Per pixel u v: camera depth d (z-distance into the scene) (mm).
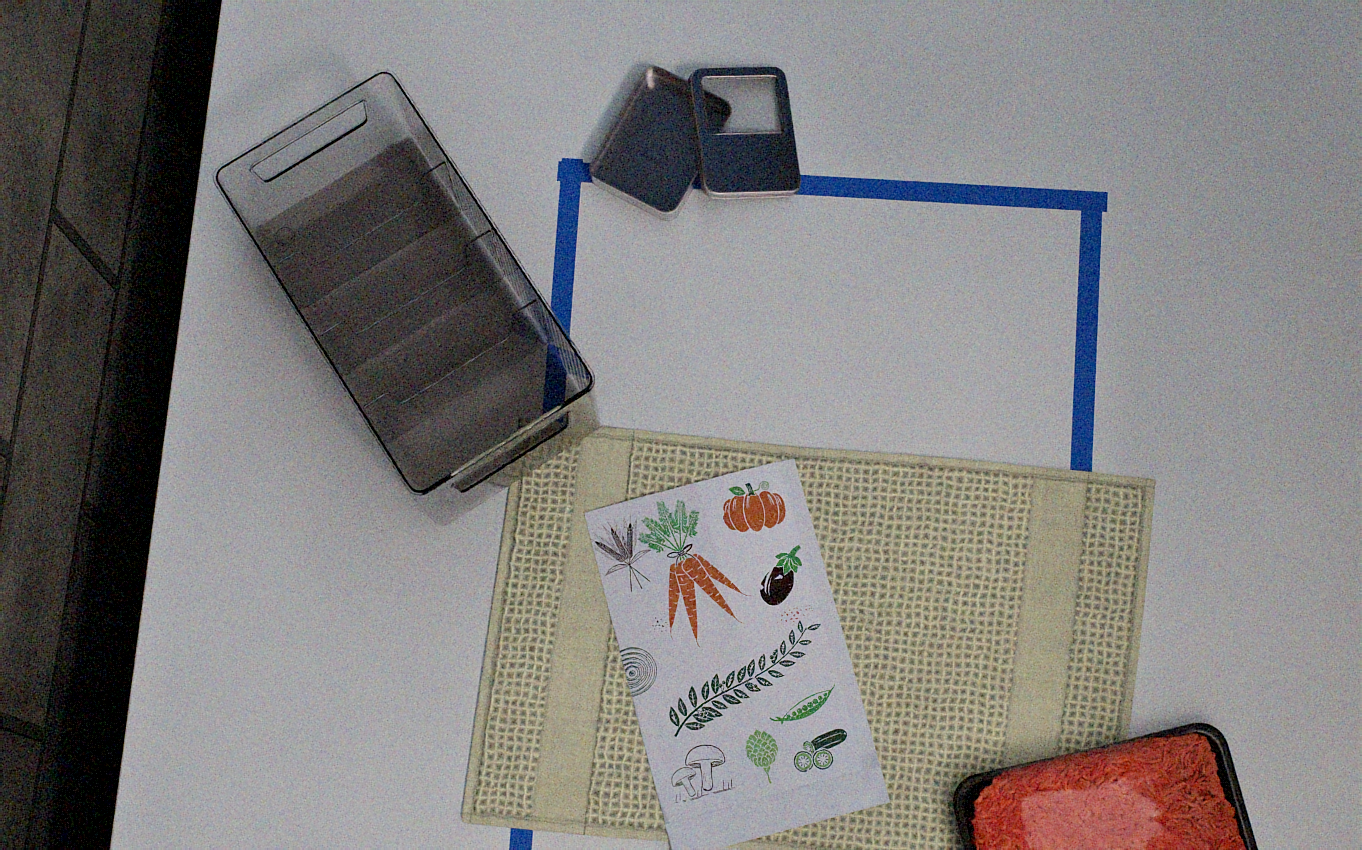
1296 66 1930
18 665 1836
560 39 1946
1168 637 1812
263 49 1948
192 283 1897
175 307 2212
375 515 1846
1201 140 1915
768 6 1951
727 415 1862
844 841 1774
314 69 1943
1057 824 1735
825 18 1947
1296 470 1844
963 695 1800
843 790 1780
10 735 1831
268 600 1830
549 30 1948
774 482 1842
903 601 1819
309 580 1834
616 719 1800
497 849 1779
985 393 1864
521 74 1939
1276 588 1820
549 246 1900
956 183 1909
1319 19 1940
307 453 1860
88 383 1956
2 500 1763
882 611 1818
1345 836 1772
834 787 1781
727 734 1792
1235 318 1876
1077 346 1872
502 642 1816
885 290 1887
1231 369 1865
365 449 1860
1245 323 1875
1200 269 1887
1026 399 1862
